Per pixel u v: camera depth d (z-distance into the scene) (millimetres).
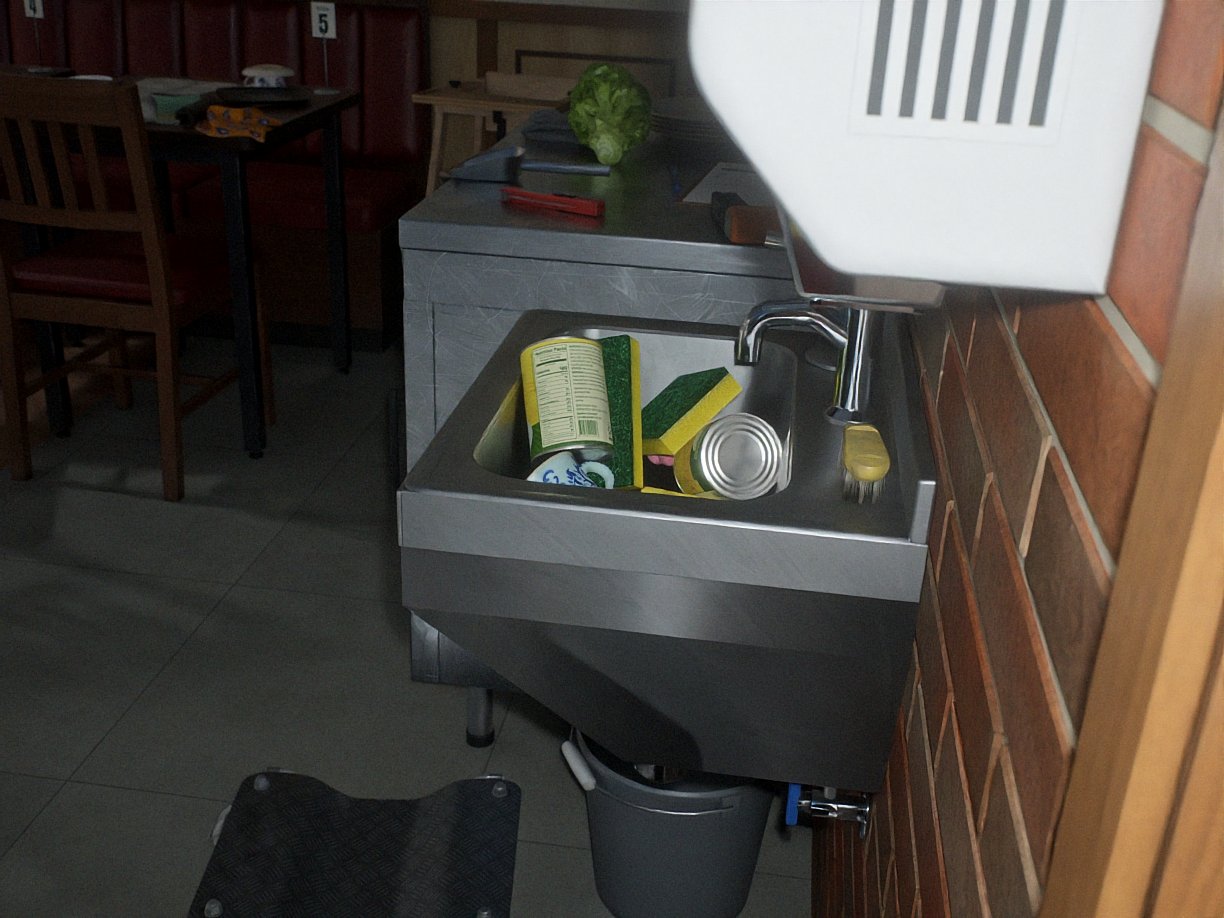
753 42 440
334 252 3384
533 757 2028
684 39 3683
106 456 2979
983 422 717
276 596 2441
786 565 915
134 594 2426
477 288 1699
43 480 2851
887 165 450
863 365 1066
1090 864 370
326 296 3589
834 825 1490
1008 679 582
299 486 2878
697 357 1294
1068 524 498
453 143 3898
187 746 2017
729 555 919
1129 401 431
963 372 835
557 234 1654
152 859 1787
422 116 3793
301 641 2303
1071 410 512
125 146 2483
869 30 430
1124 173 444
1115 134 437
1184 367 329
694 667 974
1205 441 307
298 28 3759
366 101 3792
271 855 1628
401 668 2239
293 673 2211
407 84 3751
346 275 3431
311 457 3022
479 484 949
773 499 948
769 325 1072
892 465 1013
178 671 2202
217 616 2368
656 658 974
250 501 2800
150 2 3787
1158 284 410
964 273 464
